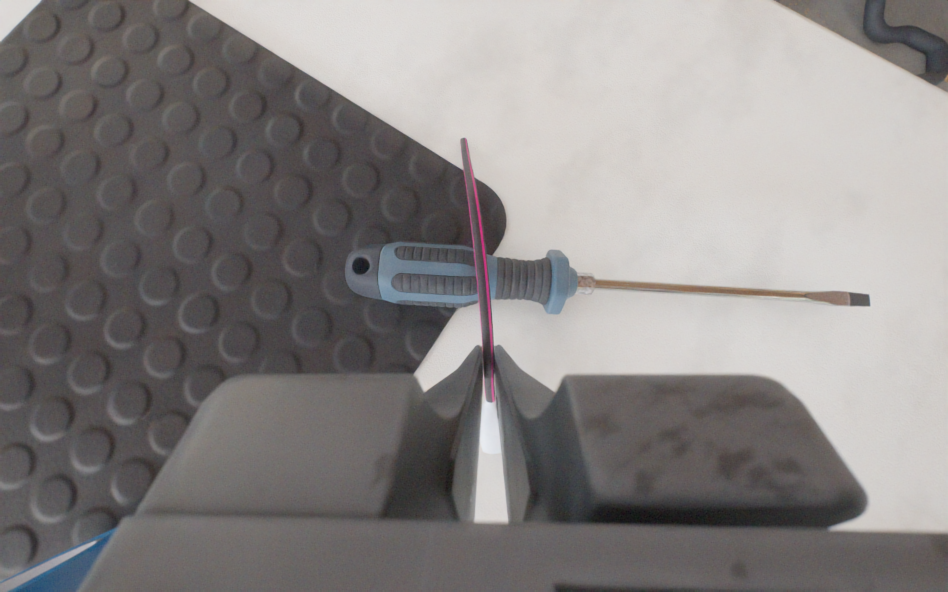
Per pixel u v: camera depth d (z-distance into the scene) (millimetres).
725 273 194
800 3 1087
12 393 178
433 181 198
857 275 195
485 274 124
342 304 187
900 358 188
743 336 189
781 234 198
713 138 207
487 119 207
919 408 184
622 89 211
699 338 189
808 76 214
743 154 205
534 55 214
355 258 163
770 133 208
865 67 215
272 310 186
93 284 187
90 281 188
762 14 220
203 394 179
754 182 203
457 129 206
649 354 187
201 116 203
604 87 211
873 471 179
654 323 190
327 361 182
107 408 178
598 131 207
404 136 202
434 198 196
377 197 196
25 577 147
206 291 187
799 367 187
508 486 95
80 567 116
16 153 198
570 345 187
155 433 176
